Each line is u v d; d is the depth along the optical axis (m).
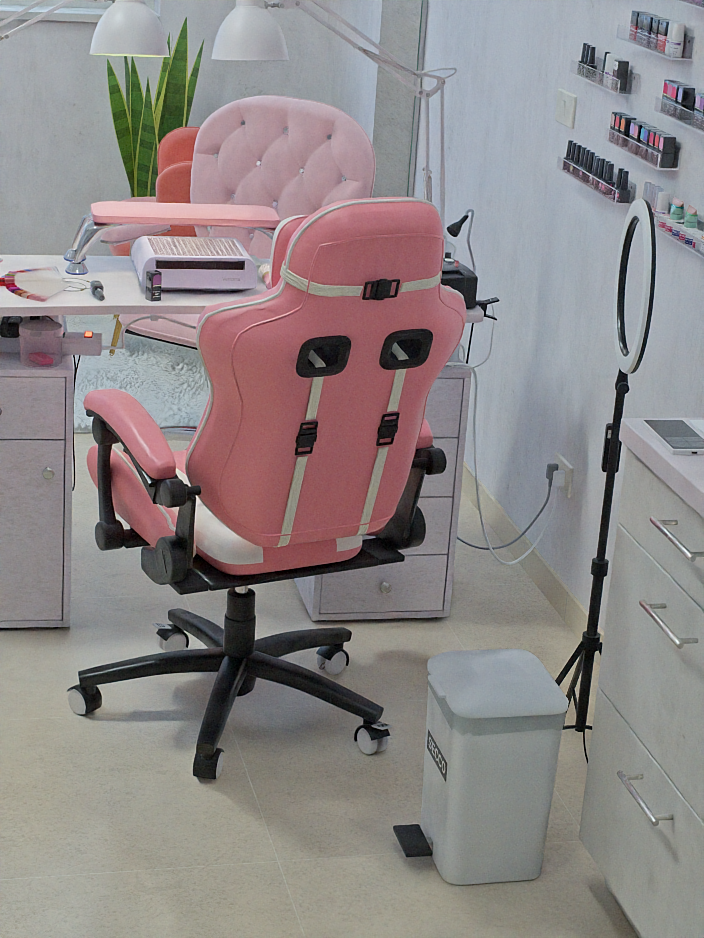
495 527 5.004
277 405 3.258
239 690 3.890
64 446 4.102
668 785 2.945
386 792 3.663
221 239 4.280
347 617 4.388
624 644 3.116
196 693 4.008
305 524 3.453
